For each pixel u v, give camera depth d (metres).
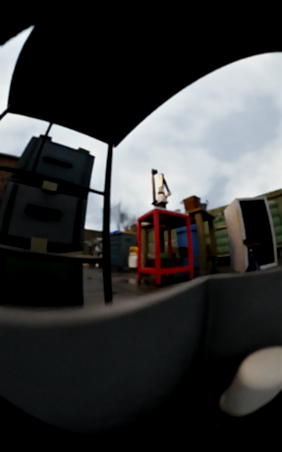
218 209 3.861
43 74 0.157
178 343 0.070
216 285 0.118
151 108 0.352
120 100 0.319
